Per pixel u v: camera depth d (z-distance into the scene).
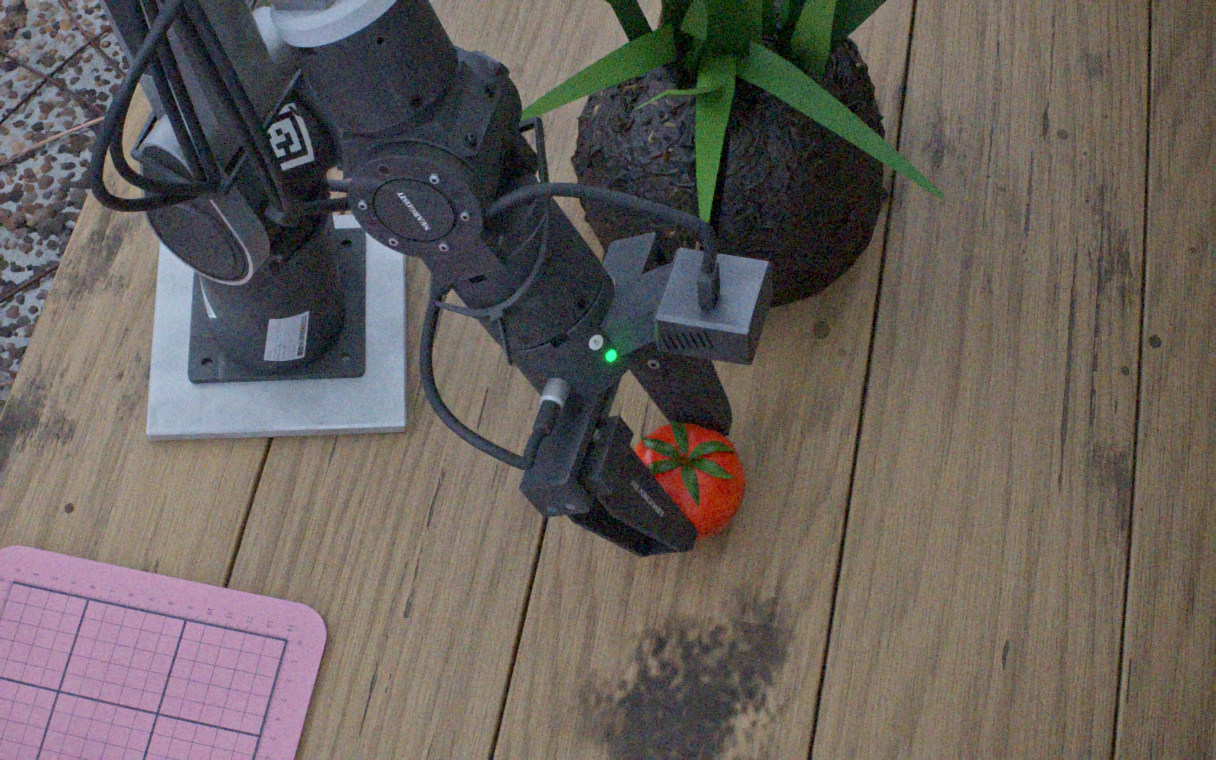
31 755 0.925
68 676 0.947
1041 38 1.179
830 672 0.961
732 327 0.863
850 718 0.948
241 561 0.986
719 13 0.966
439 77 0.817
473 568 0.987
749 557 0.993
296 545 0.991
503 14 1.178
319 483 1.010
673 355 0.971
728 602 0.980
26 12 2.319
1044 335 1.066
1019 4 1.193
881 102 1.148
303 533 0.995
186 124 0.884
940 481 1.018
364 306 1.052
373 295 1.060
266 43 0.911
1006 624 0.975
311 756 0.932
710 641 0.969
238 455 1.017
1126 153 1.134
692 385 0.981
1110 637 0.972
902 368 1.053
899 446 1.028
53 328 1.056
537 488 0.893
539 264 0.868
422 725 0.942
